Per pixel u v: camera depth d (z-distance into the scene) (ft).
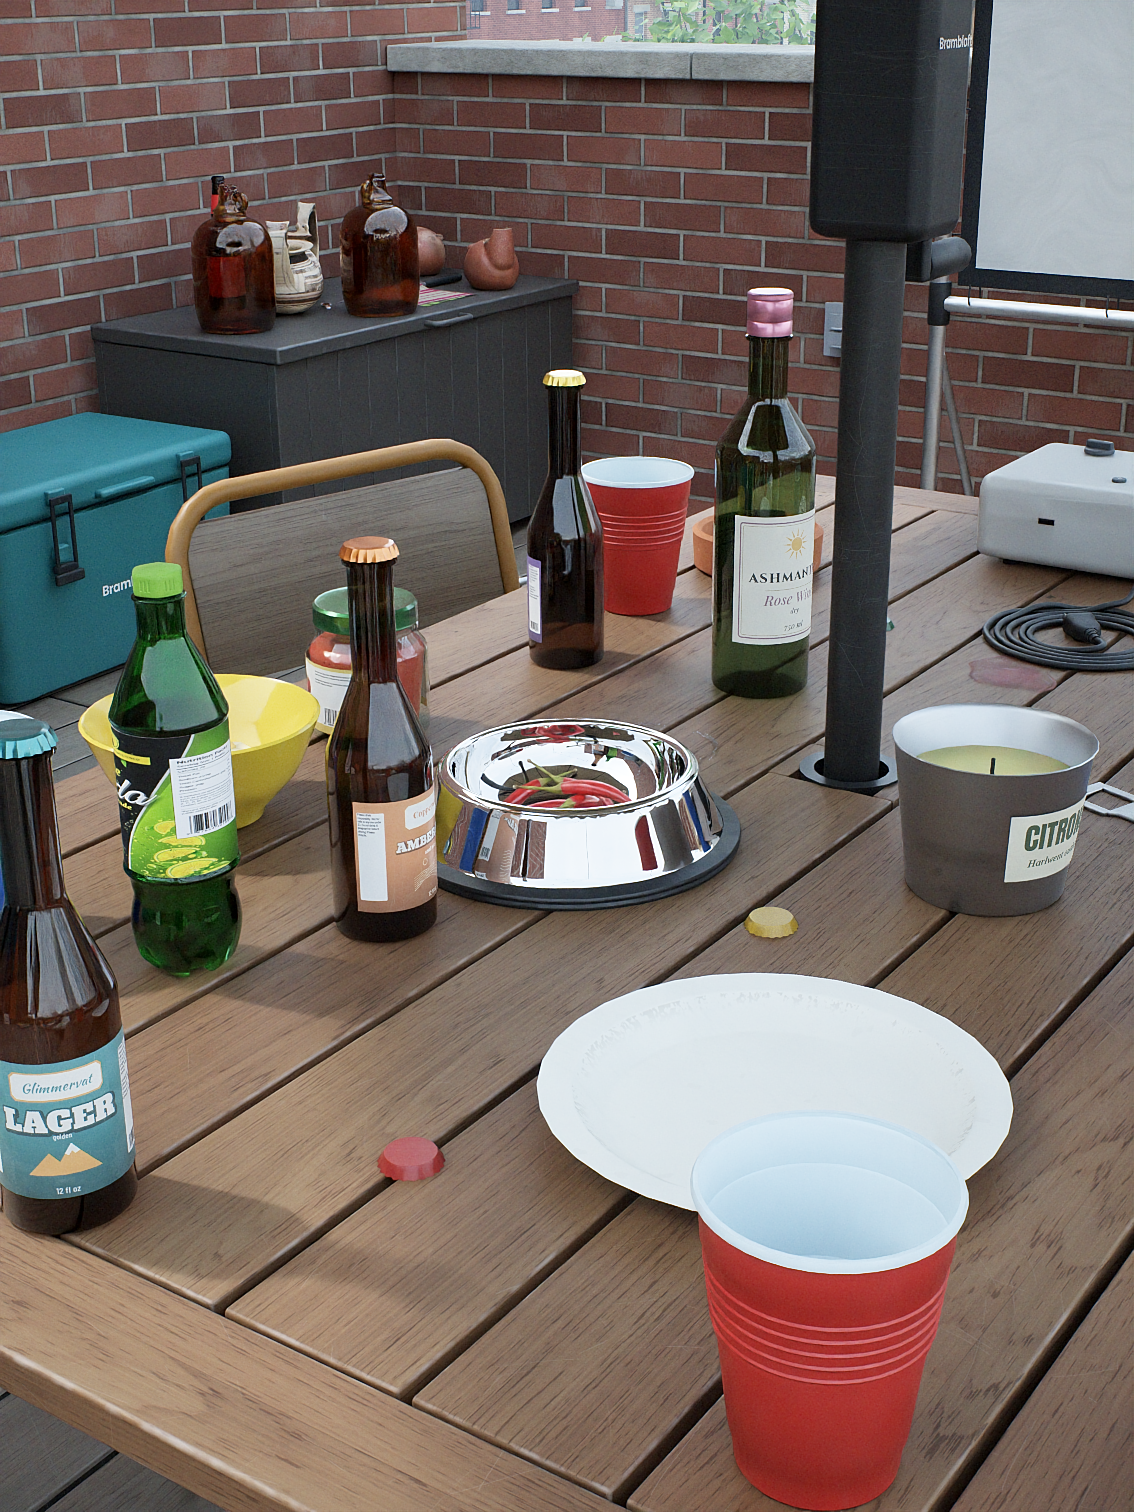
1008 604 5.706
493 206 15.913
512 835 3.937
